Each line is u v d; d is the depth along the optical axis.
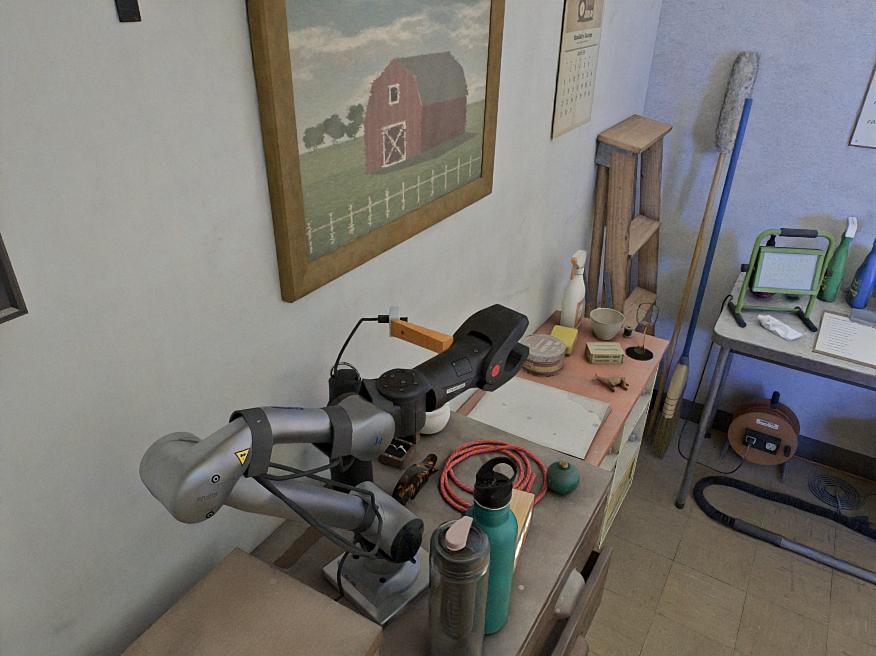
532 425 1.488
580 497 1.102
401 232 1.080
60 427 0.656
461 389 0.860
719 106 2.147
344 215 0.942
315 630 0.764
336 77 0.841
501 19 1.159
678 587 1.976
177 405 0.784
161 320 0.728
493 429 1.263
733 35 2.038
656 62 2.192
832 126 2.001
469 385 0.873
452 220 1.267
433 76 1.038
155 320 0.720
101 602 0.767
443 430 1.258
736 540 2.144
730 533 2.171
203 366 0.803
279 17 0.725
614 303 2.072
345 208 0.939
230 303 0.813
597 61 1.712
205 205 0.736
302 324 0.950
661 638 1.823
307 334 0.967
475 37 1.116
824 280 2.068
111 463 0.723
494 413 1.526
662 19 2.126
